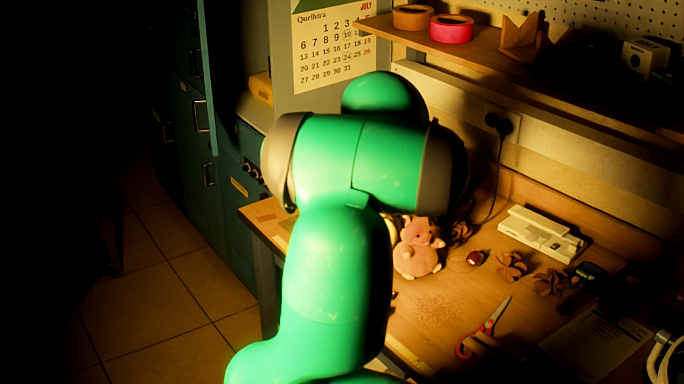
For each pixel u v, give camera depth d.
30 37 4.323
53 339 1.784
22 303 1.789
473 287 1.066
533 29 1.181
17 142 3.385
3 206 2.012
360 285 0.454
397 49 1.725
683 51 0.929
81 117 3.770
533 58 1.108
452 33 1.246
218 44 1.868
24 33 4.289
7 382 1.406
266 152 0.559
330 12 1.562
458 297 1.041
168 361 1.716
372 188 0.512
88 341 1.791
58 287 1.897
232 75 1.925
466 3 1.451
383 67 1.728
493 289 1.052
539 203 1.290
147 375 1.645
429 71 1.498
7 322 1.681
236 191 1.864
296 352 0.482
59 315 1.746
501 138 1.236
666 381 0.568
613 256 1.093
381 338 0.486
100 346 1.770
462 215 1.330
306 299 0.465
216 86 1.900
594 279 1.016
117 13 4.668
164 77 2.296
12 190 2.132
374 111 0.603
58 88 4.295
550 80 1.013
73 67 4.736
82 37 4.673
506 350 0.795
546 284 1.003
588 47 0.981
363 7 1.624
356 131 0.540
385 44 1.710
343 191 0.515
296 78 1.549
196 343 1.810
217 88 1.903
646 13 0.989
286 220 1.359
